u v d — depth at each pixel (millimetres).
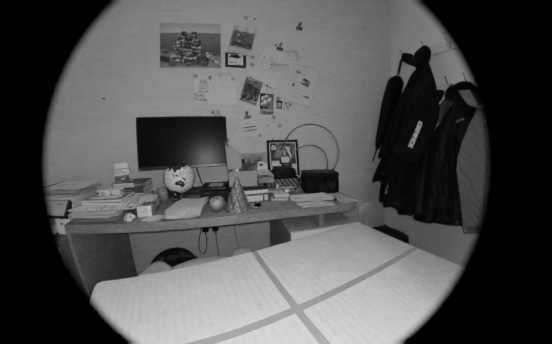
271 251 440
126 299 282
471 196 877
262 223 1529
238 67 1346
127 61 1182
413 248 412
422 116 1107
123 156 1253
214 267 384
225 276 357
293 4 1368
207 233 1444
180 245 1411
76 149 1173
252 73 1364
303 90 1467
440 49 1121
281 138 1477
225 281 343
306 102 1481
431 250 1309
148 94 1241
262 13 1330
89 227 725
